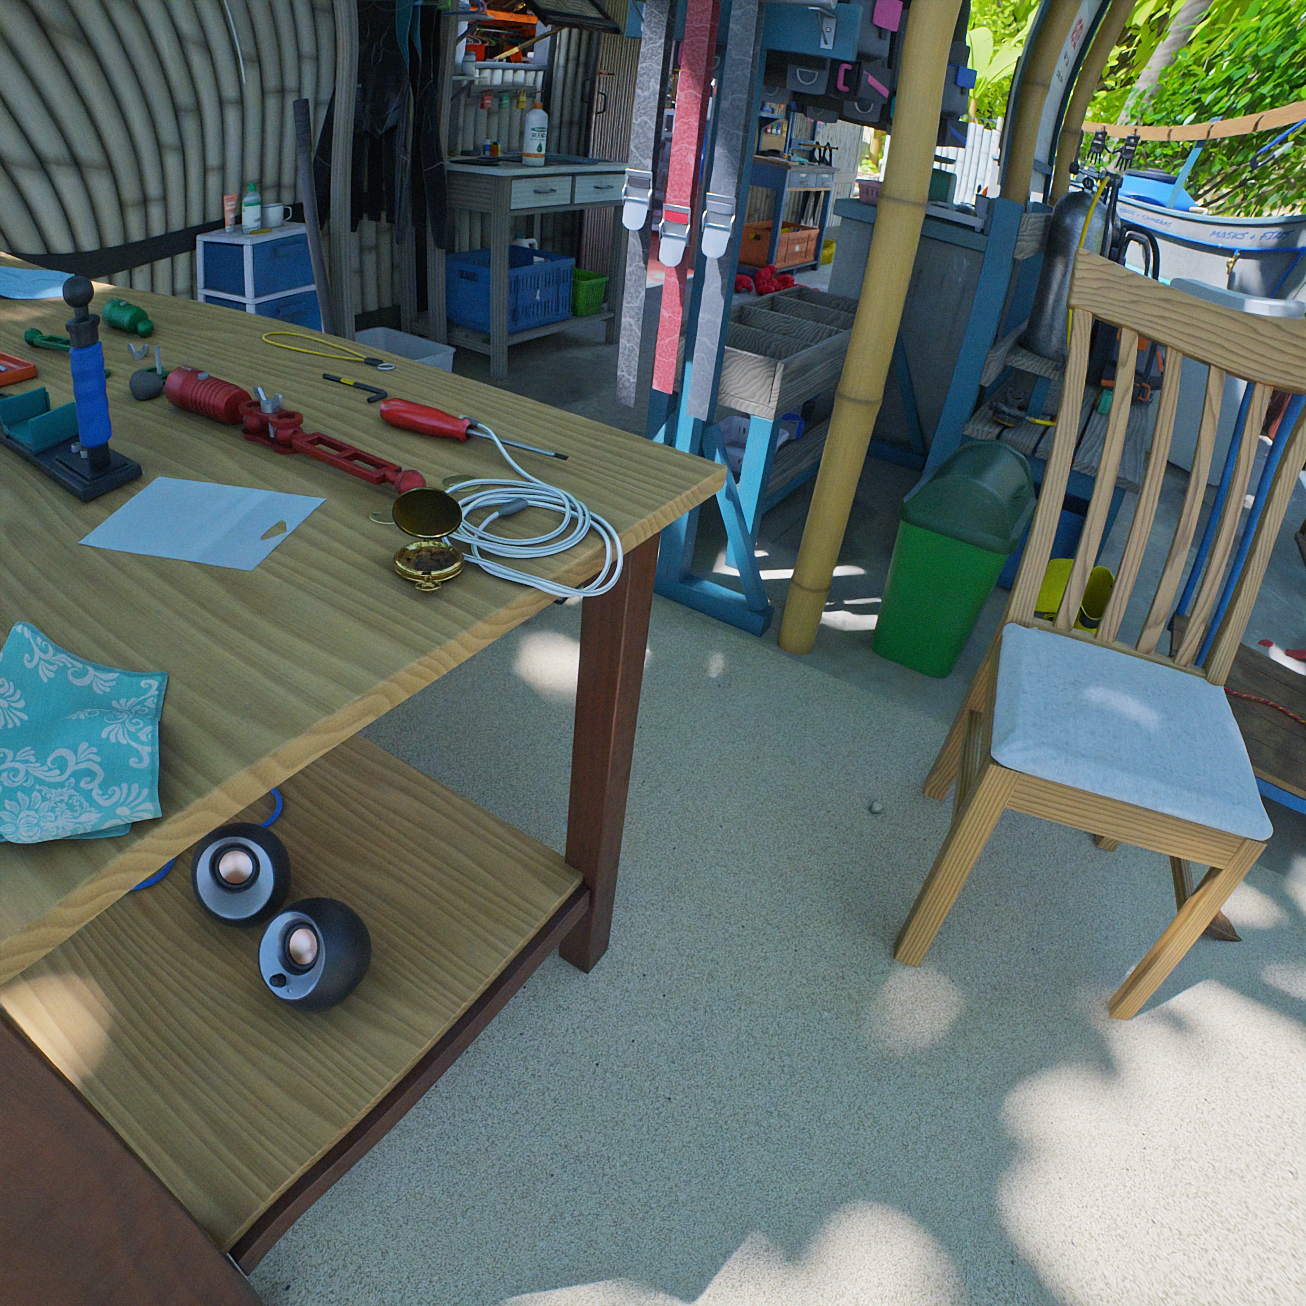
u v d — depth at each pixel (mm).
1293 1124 1063
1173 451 3465
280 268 2490
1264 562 1123
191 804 378
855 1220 924
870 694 1838
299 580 541
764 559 2306
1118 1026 1175
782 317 2304
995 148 7475
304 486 652
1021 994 1234
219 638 482
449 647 506
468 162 2938
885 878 1409
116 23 2099
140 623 485
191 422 740
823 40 1250
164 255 2428
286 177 2716
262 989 893
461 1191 923
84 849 343
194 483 640
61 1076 402
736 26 1245
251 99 2405
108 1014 813
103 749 370
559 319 3556
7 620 470
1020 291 2452
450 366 3150
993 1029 1180
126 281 2347
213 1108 755
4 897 311
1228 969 1261
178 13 2177
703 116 1403
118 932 910
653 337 4072
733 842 1440
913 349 2903
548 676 1770
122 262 2294
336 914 870
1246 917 1362
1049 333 2112
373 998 907
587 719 930
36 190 2037
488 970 953
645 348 3898
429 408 752
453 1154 965
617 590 812
